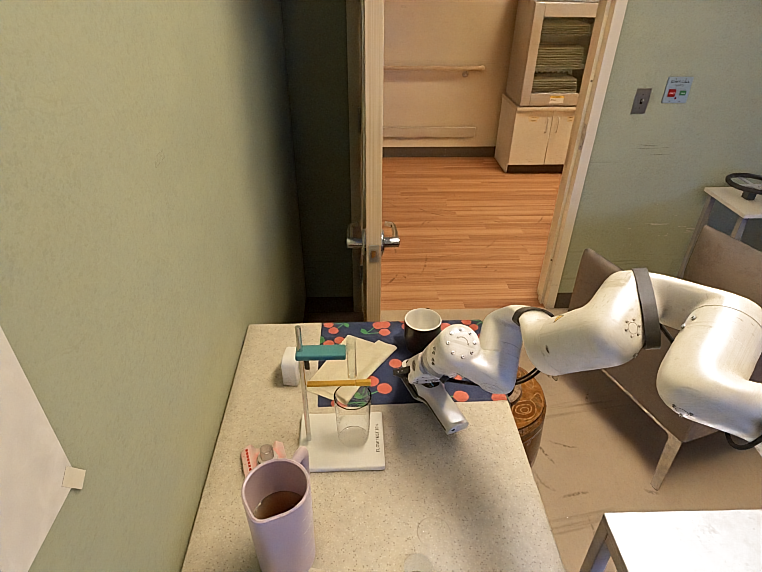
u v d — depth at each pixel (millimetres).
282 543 746
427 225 3885
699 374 552
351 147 2422
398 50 4602
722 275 2164
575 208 2655
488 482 973
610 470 2077
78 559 537
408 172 4793
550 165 4801
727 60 2298
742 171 2599
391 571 832
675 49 2261
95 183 586
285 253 2101
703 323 603
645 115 2417
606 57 2255
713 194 2532
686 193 2652
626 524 921
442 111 4919
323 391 1163
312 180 2515
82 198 557
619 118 2419
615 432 2241
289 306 2194
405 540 876
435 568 837
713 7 2176
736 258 2139
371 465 987
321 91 2287
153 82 759
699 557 872
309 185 2529
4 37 438
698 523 924
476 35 4565
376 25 1177
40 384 479
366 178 1380
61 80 521
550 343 713
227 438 1052
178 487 833
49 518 485
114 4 640
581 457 2129
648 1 2151
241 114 1338
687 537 902
